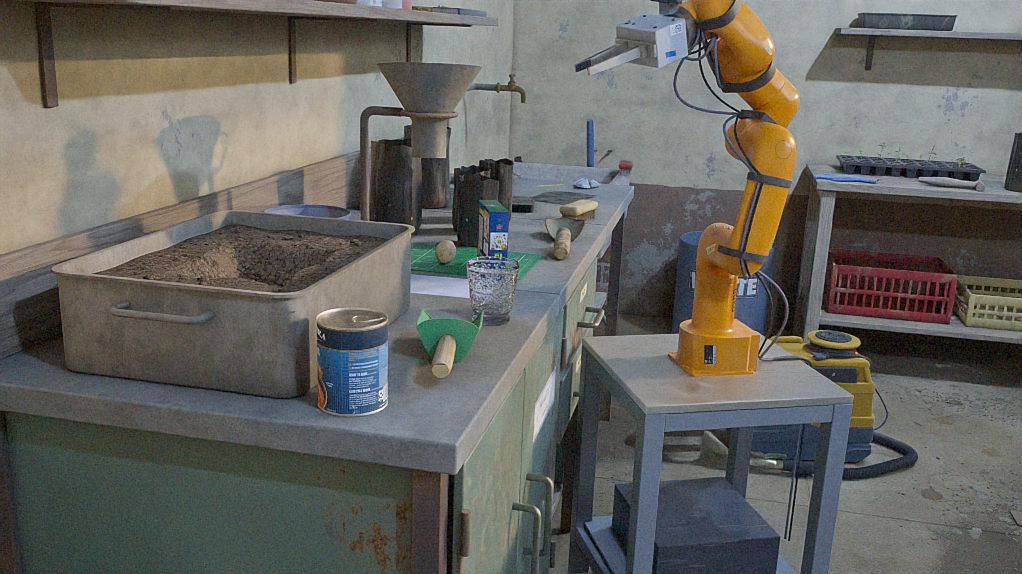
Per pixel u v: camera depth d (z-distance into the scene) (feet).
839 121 13.065
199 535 4.018
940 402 11.348
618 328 13.758
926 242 13.202
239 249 4.943
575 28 13.572
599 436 10.026
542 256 6.566
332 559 3.890
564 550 7.784
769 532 6.099
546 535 5.210
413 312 5.158
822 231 11.730
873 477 9.310
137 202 5.253
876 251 13.388
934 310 11.980
